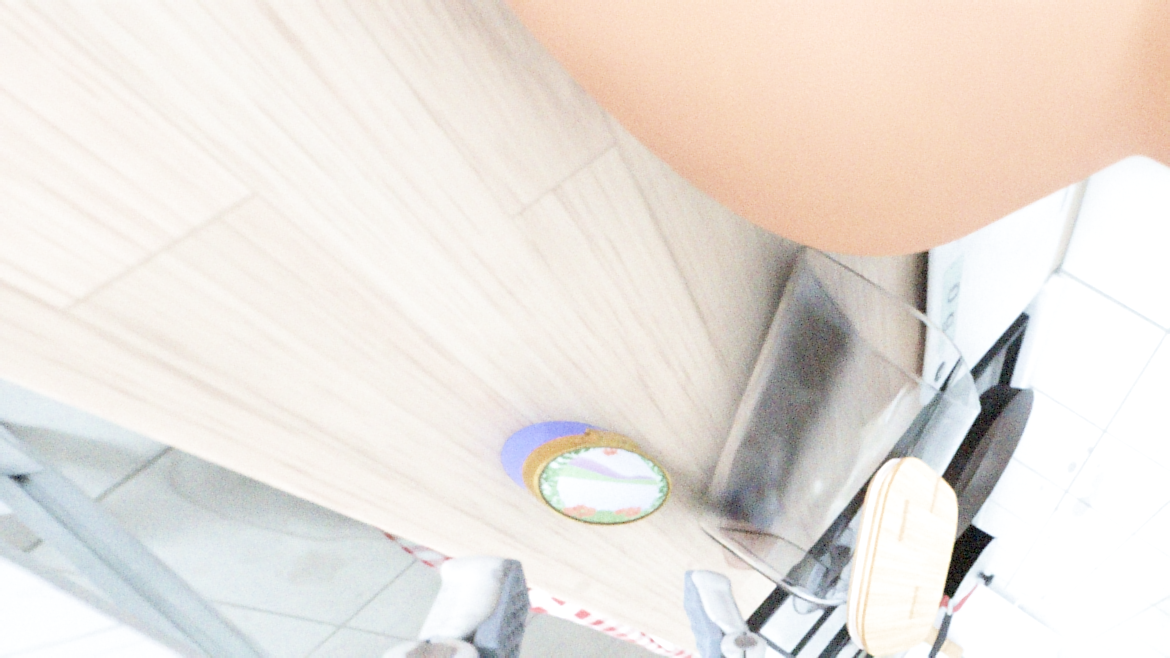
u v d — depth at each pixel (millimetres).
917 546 211
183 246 82
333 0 80
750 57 54
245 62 77
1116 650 1126
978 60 54
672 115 65
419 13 87
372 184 94
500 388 134
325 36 81
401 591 845
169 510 574
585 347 146
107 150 72
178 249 82
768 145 65
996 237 289
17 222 70
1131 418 559
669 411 185
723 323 182
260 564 670
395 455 123
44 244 72
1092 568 888
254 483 618
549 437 144
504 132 105
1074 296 480
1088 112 61
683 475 212
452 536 147
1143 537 725
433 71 92
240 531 634
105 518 422
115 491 534
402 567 823
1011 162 69
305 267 94
